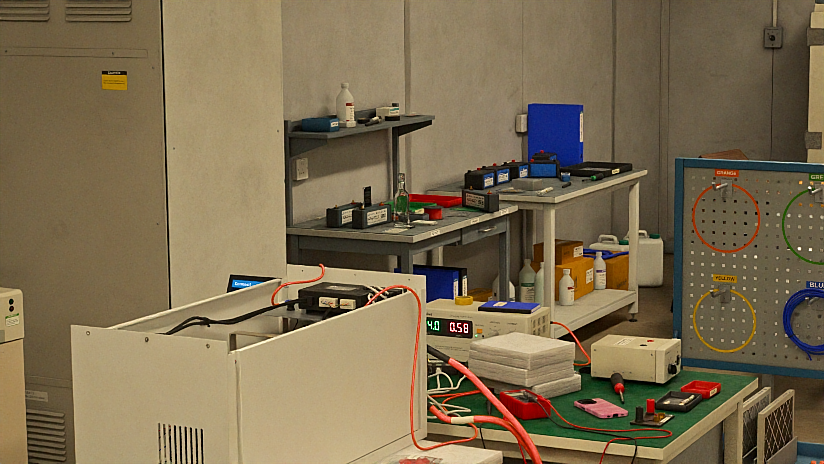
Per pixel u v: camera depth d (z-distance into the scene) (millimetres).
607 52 10586
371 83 8087
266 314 4221
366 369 3961
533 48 9640
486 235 7847
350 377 3902
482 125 9137
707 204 6410
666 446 4178
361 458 3967
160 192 5421
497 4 9208
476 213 7777
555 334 8468
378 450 4032
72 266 5609
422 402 4203
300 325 4356
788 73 11072
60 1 5492
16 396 5116
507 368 4620
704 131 11364
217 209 5667
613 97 10707
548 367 4629
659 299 10019
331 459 3853
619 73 10778
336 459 3871
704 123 11357
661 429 4306
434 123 8662
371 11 8047
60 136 5562
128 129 5443
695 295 6476
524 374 4580
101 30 5438
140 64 5391
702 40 11290
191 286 5565
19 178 5656
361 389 3947
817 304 6276
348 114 7687
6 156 5668
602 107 10569
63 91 5533
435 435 4450
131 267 5507
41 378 5723
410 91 8417
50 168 5596
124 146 5458
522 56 9521
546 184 8747
